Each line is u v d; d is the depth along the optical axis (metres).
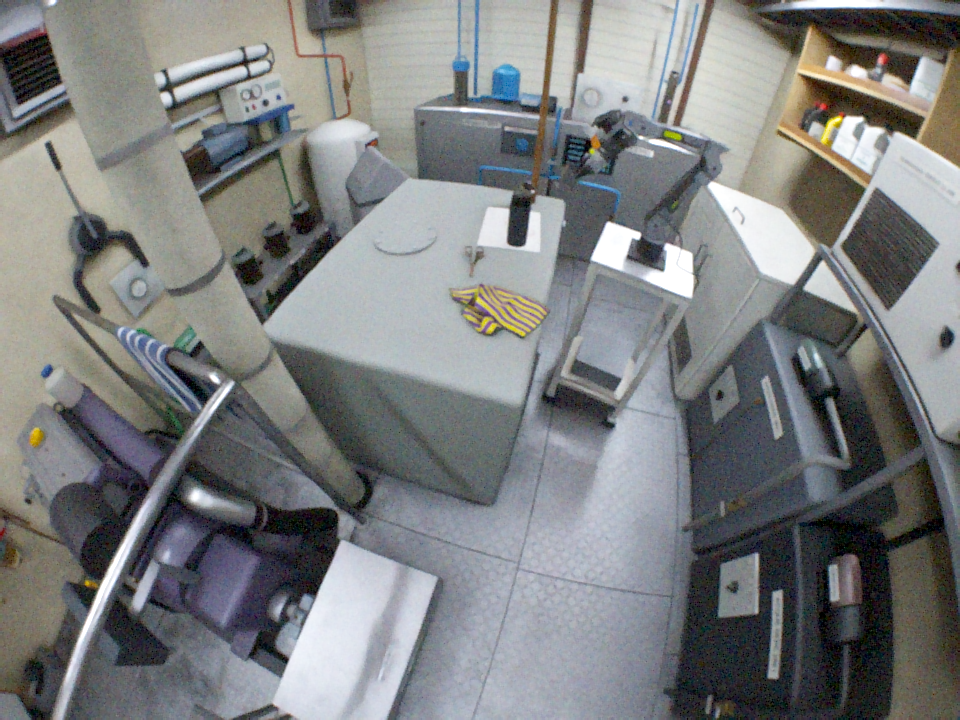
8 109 0.333
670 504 1.343
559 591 1.144
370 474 1.451
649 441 1.549
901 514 0.549
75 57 0.152
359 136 1.885
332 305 0.926
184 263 0.427
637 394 1.725
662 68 1.748
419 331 0.863
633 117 0.735
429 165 2.258
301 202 2.010
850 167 0.745
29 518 0.700
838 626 0.418
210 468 1.412
